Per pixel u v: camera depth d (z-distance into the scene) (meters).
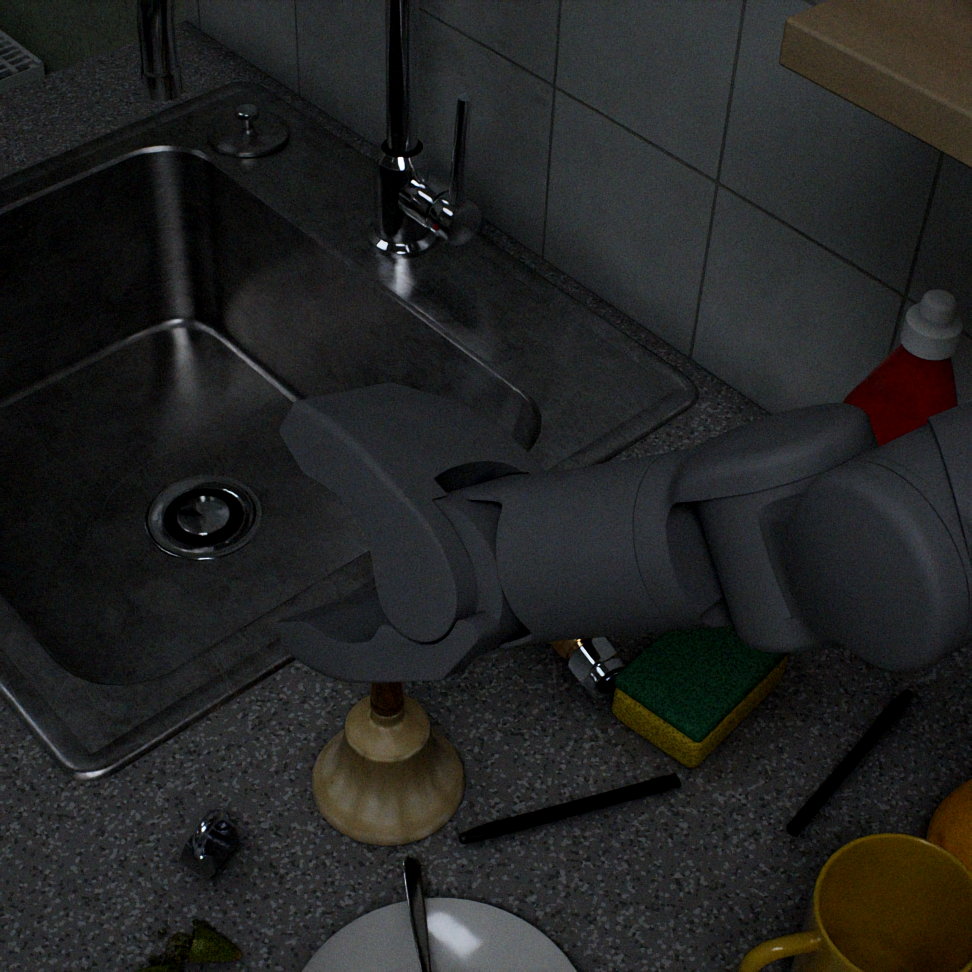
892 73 0.590
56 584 1.164
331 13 1.243
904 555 0.437
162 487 1.239
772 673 0.882
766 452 0.506
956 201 0.864
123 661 1.115
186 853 0.793
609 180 1.084
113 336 1.352
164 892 0.797
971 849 0.764
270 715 0.880
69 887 0.796
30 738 0.862
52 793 0.837
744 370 1.070
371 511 0.614
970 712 0.896
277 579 1.175
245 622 1.145
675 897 0.806
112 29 1.565
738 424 1.063
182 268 1.349
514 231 1.196
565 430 1.050
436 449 0.635
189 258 1.342
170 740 0.865
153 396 1.314
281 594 1.165
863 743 0.870
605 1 1.001
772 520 0.502
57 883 0.798
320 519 1.220
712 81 0.964
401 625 0.615
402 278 1.160
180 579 1.172
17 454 1.260
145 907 0.790
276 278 1.263
